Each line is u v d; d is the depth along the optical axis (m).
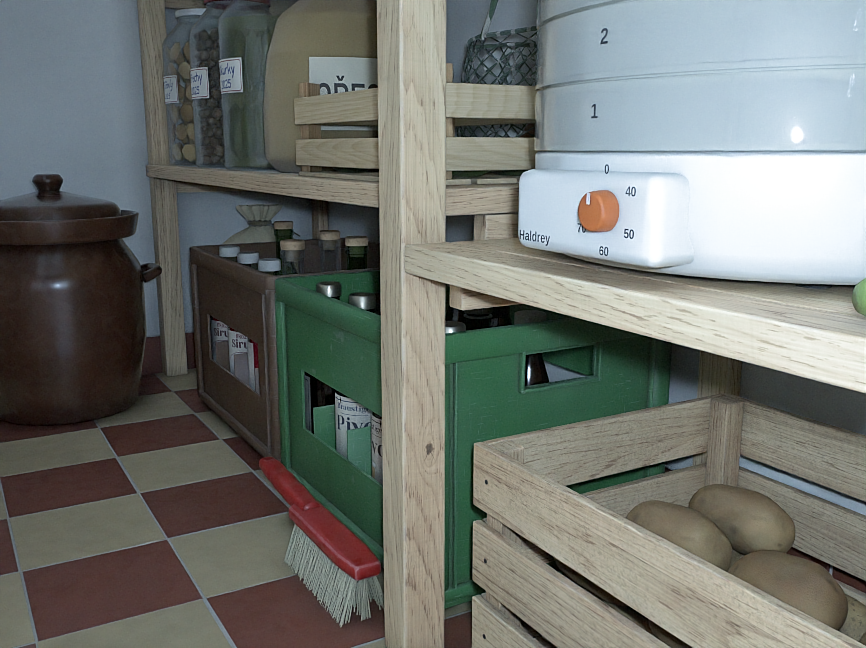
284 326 1.069
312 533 0.852
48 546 0.947
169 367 1.644
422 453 0.695
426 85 0.637
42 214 1.293
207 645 0.759
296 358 1.053
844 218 0.405
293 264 1.565
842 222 0.406
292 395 1.080
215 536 0.971
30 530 0.987
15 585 0.864
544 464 0.719
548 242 0.501
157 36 1.527
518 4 1.134
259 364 1.182
